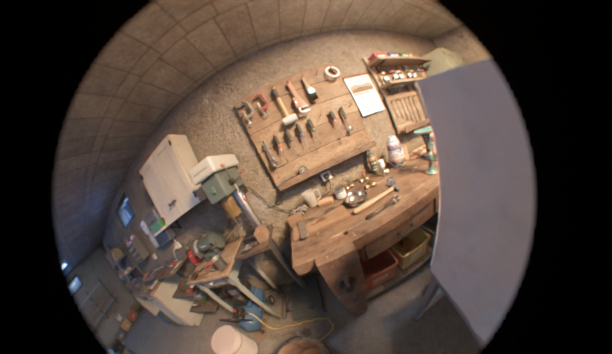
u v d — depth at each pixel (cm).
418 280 79.2
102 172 54.4
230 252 108.0
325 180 110.7
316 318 99.2
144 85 38.9
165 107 76.7
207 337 100.9
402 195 64.4
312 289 129.0
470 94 6.4
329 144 102.2
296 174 108.4
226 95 89.6
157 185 85.2
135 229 123.4
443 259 27.2
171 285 123.8
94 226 78.0
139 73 27.5
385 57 62.3
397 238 61.4
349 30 68.1
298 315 105.8
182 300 125.6
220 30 38.8
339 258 54.0
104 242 135.3
